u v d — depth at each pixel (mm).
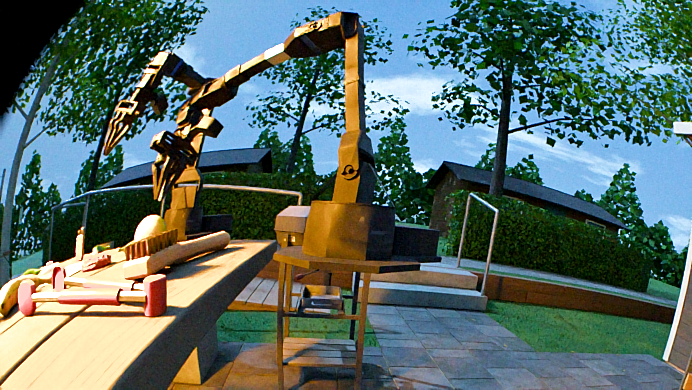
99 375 90
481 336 2822
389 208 445
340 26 317
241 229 4273
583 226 6220
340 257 426
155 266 250
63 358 80
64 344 91
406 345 2363
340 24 312
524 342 2875
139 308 178
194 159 450
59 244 2258
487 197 5368
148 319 164
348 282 3687
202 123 365
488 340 2755
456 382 1955
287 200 4409
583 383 2235
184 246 334
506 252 5899
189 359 1290
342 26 317
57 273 139
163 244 265
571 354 2788
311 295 1610
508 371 2231
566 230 6255
